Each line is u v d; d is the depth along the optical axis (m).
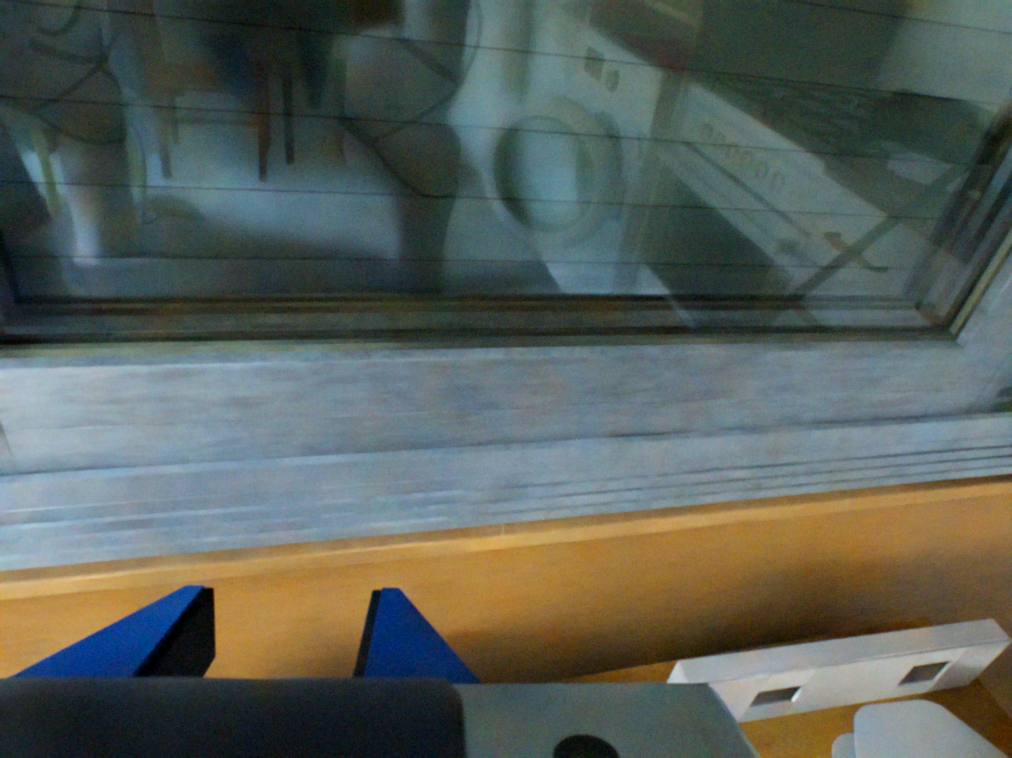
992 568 0.606
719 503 0.437
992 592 0.638
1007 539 0.579
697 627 0.536
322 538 0.366
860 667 0.448
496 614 0.456
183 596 0.132
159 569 0.341
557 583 0.452
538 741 0.065
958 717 0.488
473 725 0.067
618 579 0.467
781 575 0.519
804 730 0.463
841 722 0.472
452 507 0.372
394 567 0.401
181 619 0.125
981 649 0.473
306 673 0.444
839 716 0.475
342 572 0.393
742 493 0.431
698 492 0.423
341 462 0.337
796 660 0.438
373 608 0.133
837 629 0.602
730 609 0.532
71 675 0.104
